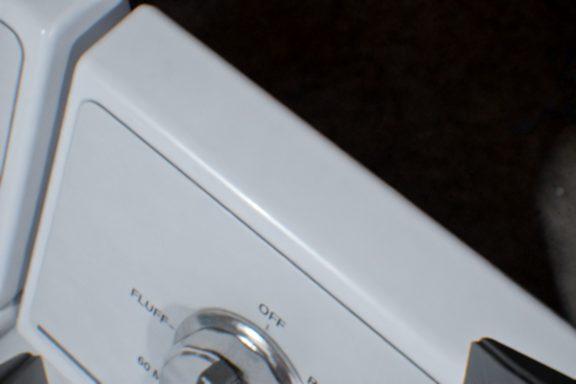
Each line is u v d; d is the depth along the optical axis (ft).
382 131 5.551
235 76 1.519
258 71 5.737
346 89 5.672
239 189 1.441
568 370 1.313
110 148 1.554
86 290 1.729
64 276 1.752
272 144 1.466
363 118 5.589
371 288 1.368
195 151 1.468
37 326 1.857
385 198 1.424
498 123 5.554
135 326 1.685
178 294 1.588
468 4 5.898
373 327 1.376
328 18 5.881
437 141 5.515
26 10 1.564
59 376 1.916
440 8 5.891
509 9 5.875
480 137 5.519
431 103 5.619
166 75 1.521
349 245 1.395
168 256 1.568
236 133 1.475
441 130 5.544
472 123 5.558
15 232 1.816
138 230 1.588
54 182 1.680
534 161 5.448
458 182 5.405
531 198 5.354
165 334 1.645
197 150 1.467
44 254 1.773
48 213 1.722
